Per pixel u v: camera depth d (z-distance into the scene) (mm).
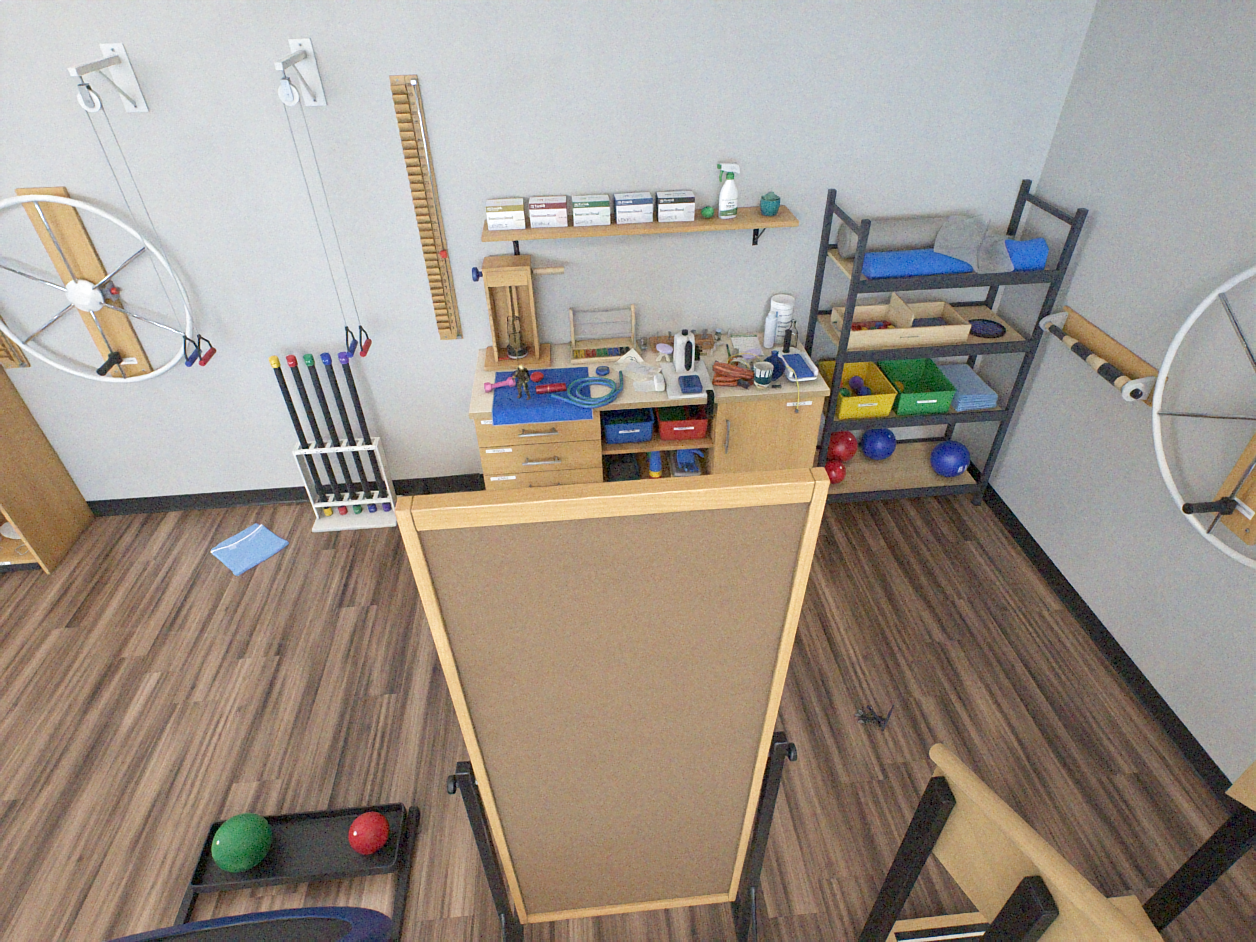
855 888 2260
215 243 3002
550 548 1047
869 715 2750
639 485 995
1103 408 2869
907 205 3174
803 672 2912
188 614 3222
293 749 2680
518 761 1431
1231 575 2354
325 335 3292
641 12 2644
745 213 3038
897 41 2779
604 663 1244
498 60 2695
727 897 1991
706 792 1593
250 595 3307
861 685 2858
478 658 1202
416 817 2431
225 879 2273
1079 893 1094
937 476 3725
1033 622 3098
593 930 2179
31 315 3115
